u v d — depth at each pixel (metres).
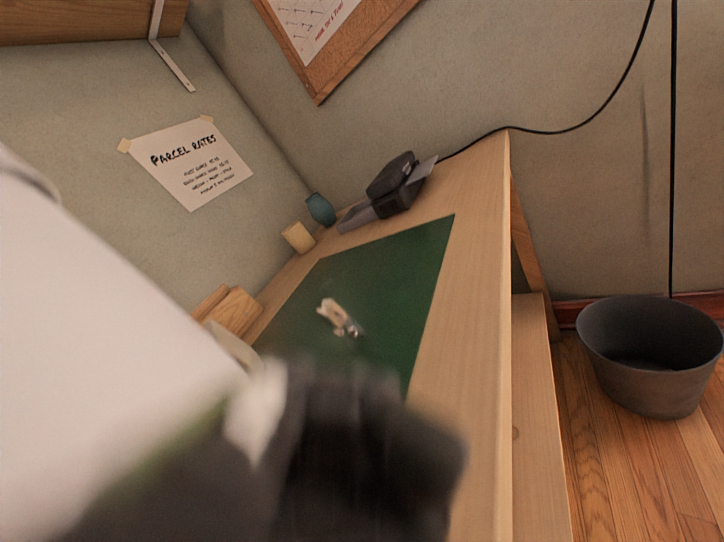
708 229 0.620
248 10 0.701
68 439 0.072
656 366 0.752
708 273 0.684
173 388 0.106
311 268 0.656
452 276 0.304
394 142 0.786
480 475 0.150
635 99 0.524
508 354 0.212
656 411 0.649
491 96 0.615
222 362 0.152
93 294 0.100
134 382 0.094
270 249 0.872
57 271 0.093
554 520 0.465
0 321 0.071
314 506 0.060
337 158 0.907
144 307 0.120
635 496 0.605
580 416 0.769
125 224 0.592
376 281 0.398
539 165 0.672
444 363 0.221
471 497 0.145
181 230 0.677
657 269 0.728
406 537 0.051
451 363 0.217
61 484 0.067
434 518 0.053
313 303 0.474
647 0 0.440
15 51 0.511
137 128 0.644
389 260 0.427
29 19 0.488
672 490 0.583
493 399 0.177
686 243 0.658
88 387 0.081
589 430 0.735
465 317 0.246
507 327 0.227
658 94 0.507
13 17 0.469
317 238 0.881
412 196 0.577
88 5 0.533
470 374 0.200
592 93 0.543
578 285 0.864
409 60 0.632
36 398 0.070
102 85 0.606
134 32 0.655
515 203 0.679
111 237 0.569
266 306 0.633
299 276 0.664
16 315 0.075
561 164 0.651
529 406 0.618
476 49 0.569
